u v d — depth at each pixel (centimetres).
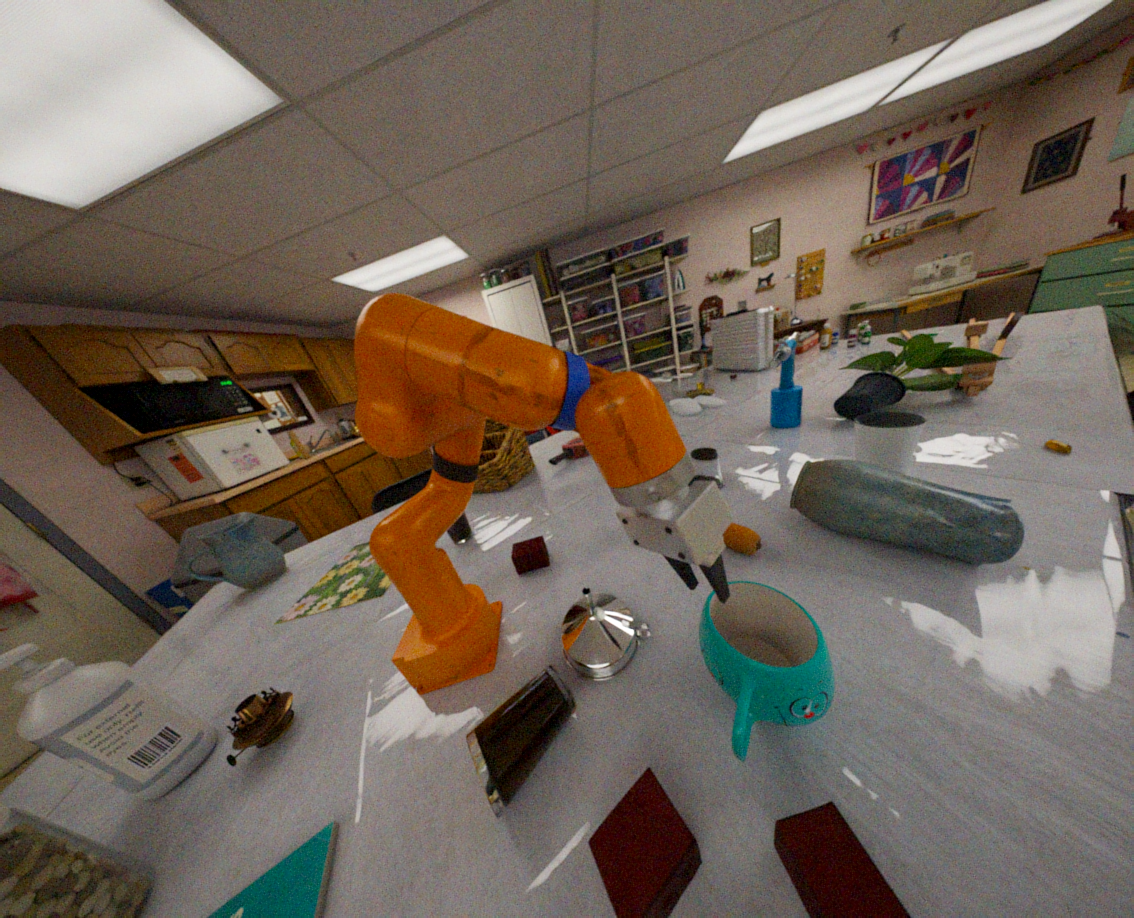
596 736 31.7
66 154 97.7
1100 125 213.3
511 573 60.8
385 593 66.2
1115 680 25.5
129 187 114.5
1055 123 231.3
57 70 78.1
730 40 126.8
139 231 136.3
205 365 209.2
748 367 171.0
